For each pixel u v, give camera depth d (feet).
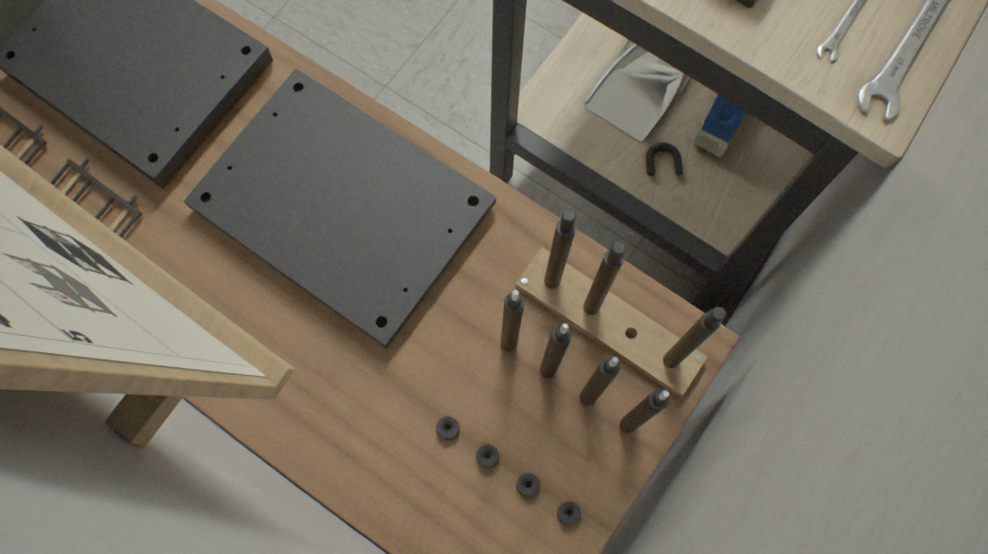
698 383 3.083
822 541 1.369
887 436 1.392
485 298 3.173
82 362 0.950
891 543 1.120
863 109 2.847
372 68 6.078
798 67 2.914
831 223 3.487
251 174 3.213
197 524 1.261
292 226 3.155
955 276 1.559
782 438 2.059
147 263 1.628
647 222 4.884
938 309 1.540
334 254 3.125
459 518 2.962
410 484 2.994
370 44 6.131
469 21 6.177
